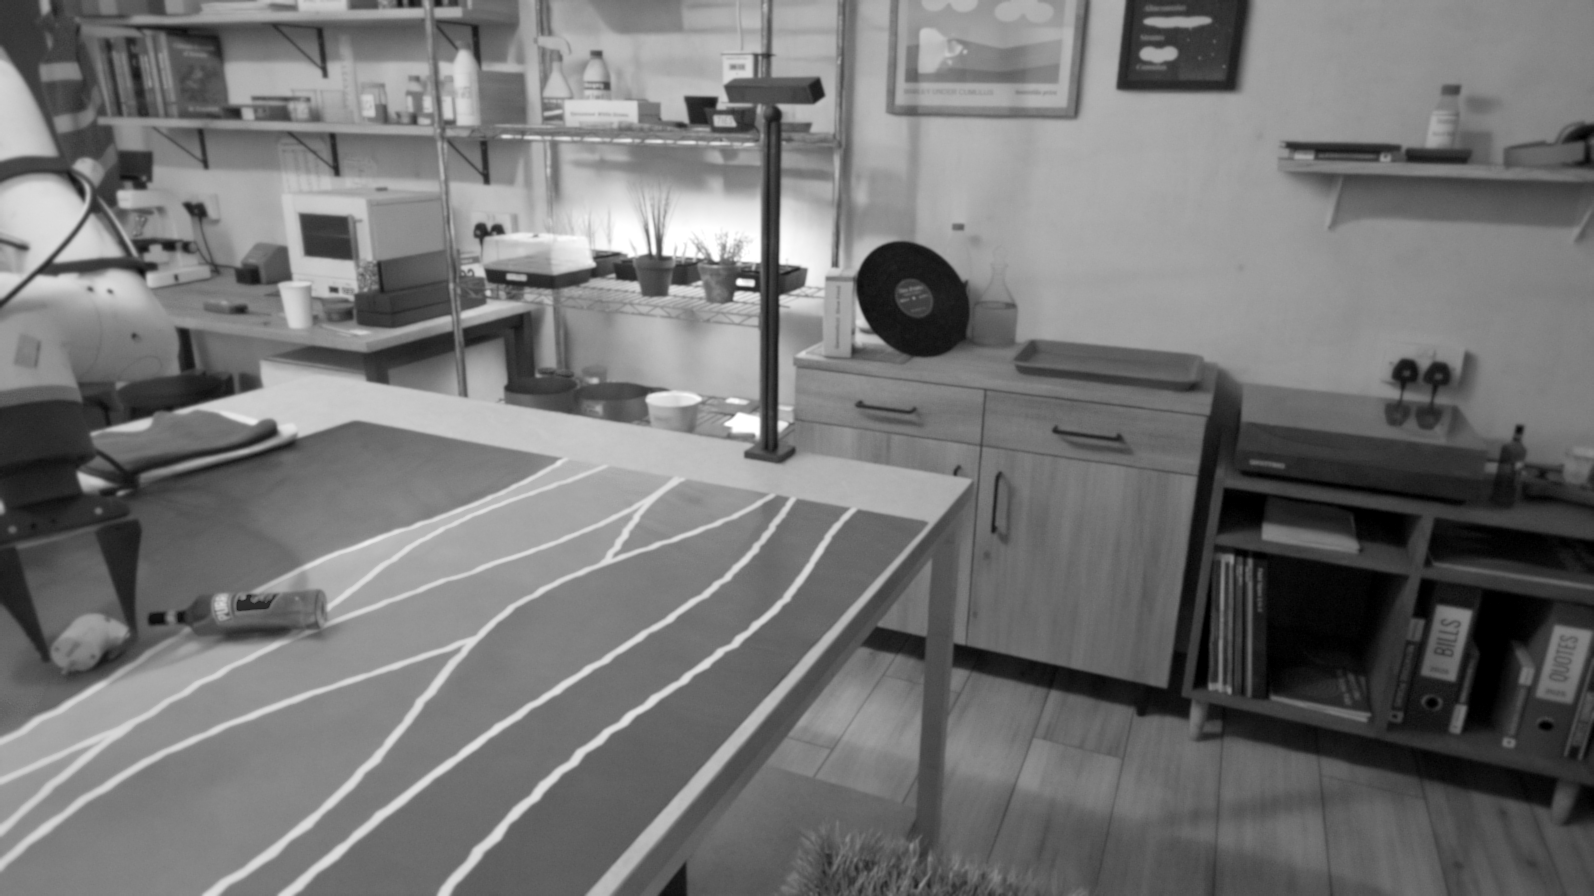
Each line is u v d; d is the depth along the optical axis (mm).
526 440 1590
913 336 2363
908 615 2423
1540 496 1953
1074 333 2500
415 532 1235
